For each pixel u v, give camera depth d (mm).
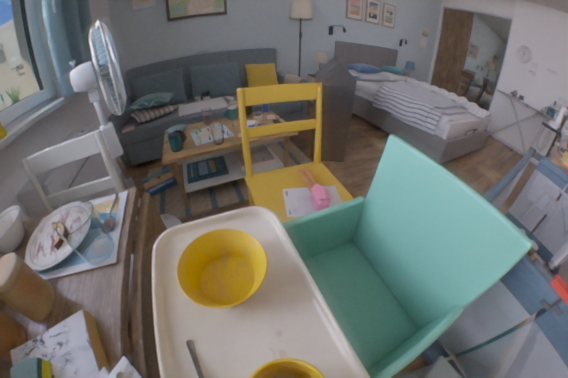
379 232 443
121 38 1746
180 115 1821
